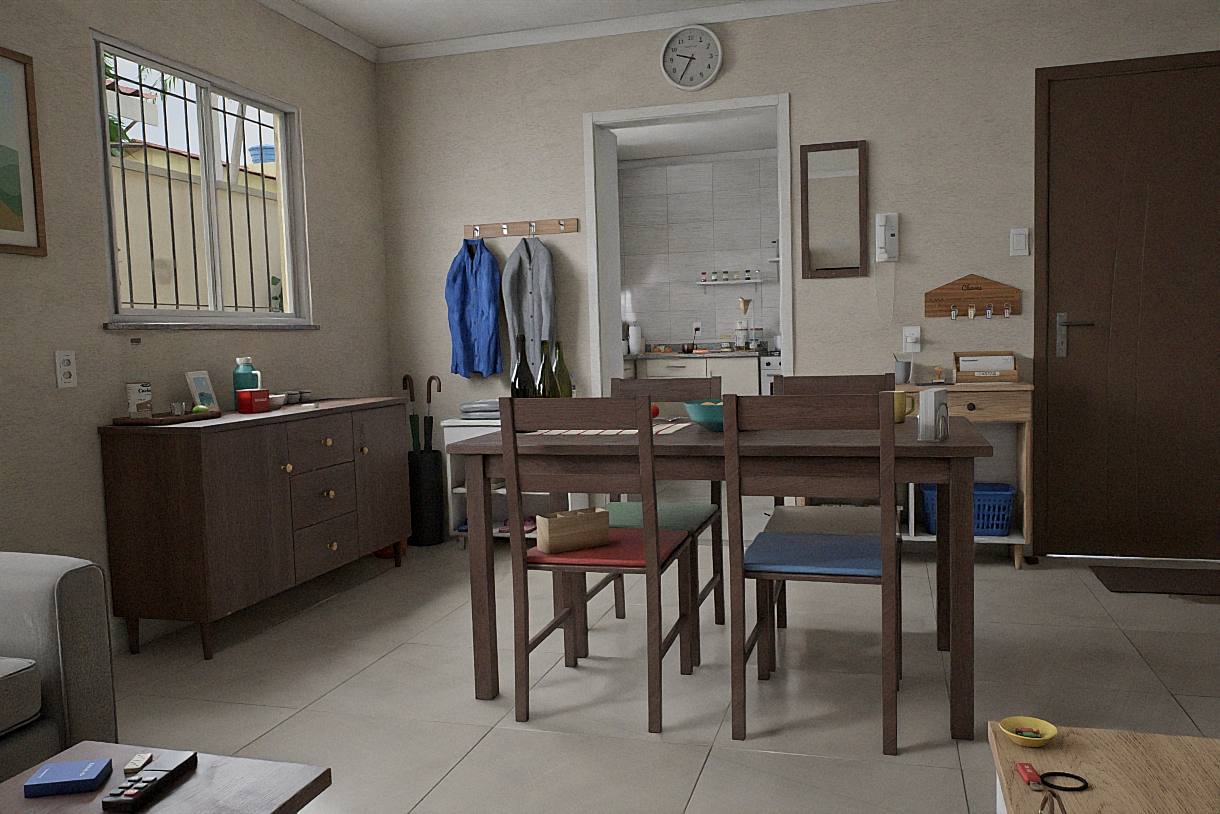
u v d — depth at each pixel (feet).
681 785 7.210
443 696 9.175
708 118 15.166
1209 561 13.424
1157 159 13.182
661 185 26.864
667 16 14.741
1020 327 13.840
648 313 27.277
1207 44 12.899
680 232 26.827
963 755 7.579
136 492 10.408
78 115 10.277
